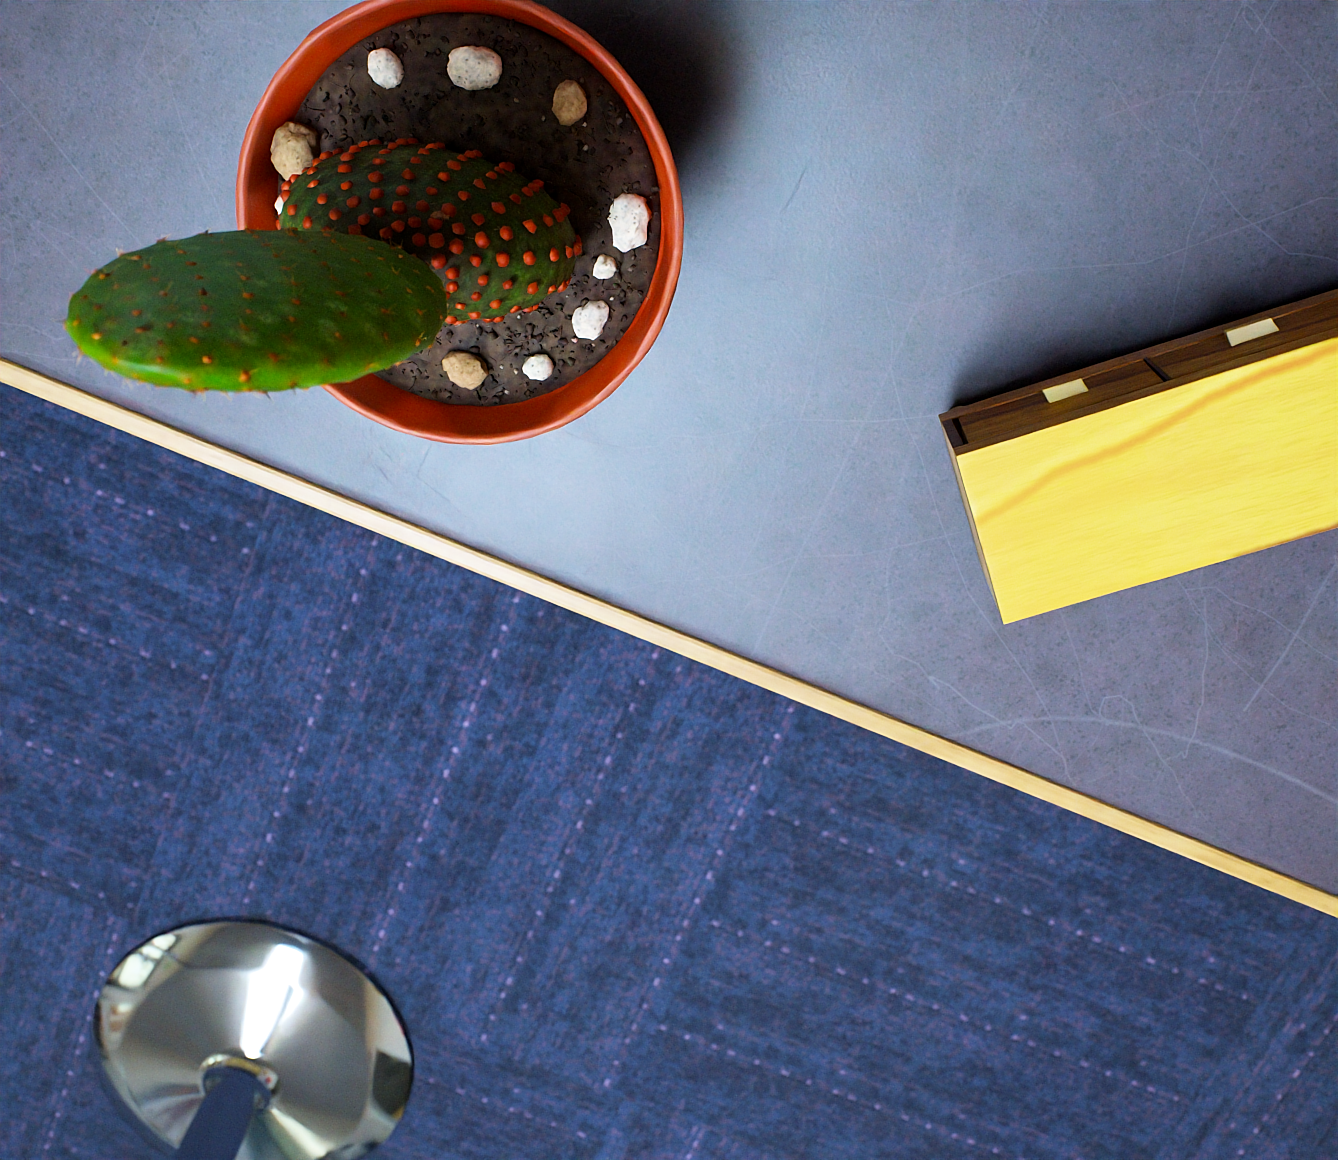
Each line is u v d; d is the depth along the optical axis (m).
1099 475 0.246
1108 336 0.272
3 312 0.278
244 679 1.308
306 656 1.298
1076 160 0.261
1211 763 0.303
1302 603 0.289
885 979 1.398
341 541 1.257
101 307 0.129
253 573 1.271
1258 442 0.244
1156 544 0.250
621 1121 1.470
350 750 1.330
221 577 1.273
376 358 0.141
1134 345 0.272
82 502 1.253
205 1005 1.396
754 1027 1.423
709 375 0.277
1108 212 0.264
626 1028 1.429
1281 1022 1.399
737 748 1.315
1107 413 0.243
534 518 0.289
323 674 1.303
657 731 1.312
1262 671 0.295
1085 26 0.253
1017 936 1.375
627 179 0.215
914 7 0.253
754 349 0.275
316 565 1.266
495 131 0.210
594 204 0.215
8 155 0.267
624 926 1.387
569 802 1.341
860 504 0.285
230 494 1.245
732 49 0.256
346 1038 1.409
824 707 0.302
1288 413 0.242
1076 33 0.253
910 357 0.275
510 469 0.285
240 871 1.380
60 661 1.308
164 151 0.266
